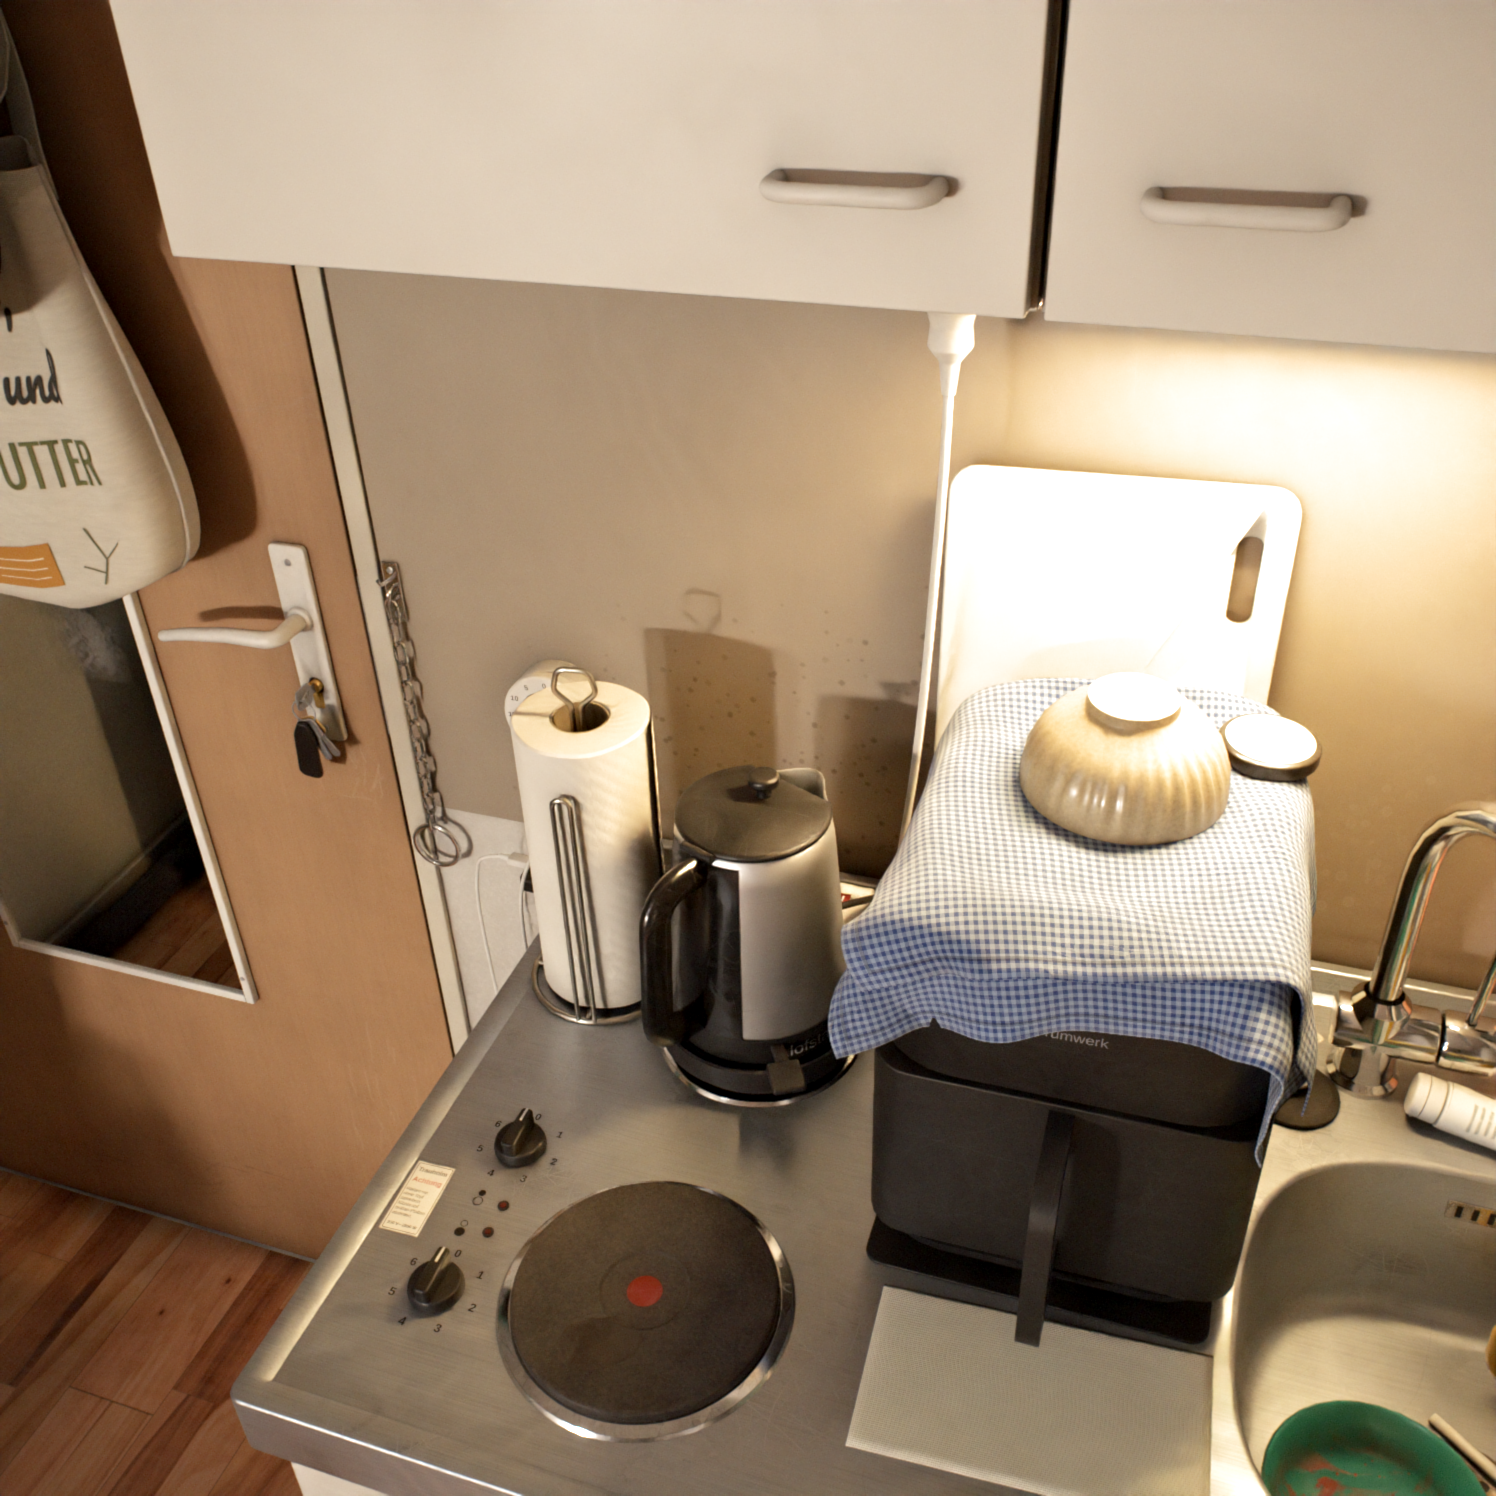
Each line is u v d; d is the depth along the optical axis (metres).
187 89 0.798
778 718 1.259
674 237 0.754
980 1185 0.954
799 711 1.247
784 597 1.190
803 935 1.075
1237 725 0.986
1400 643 1.043
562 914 1.169
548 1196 1.071
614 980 1.202
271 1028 1.755
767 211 0.731
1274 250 0.666
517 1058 1.185
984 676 1.132
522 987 1.251
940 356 0.939
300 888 1.593
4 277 1.134
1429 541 0.998
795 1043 1.120
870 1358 0.955
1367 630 1.046
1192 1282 0.942
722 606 1.214
